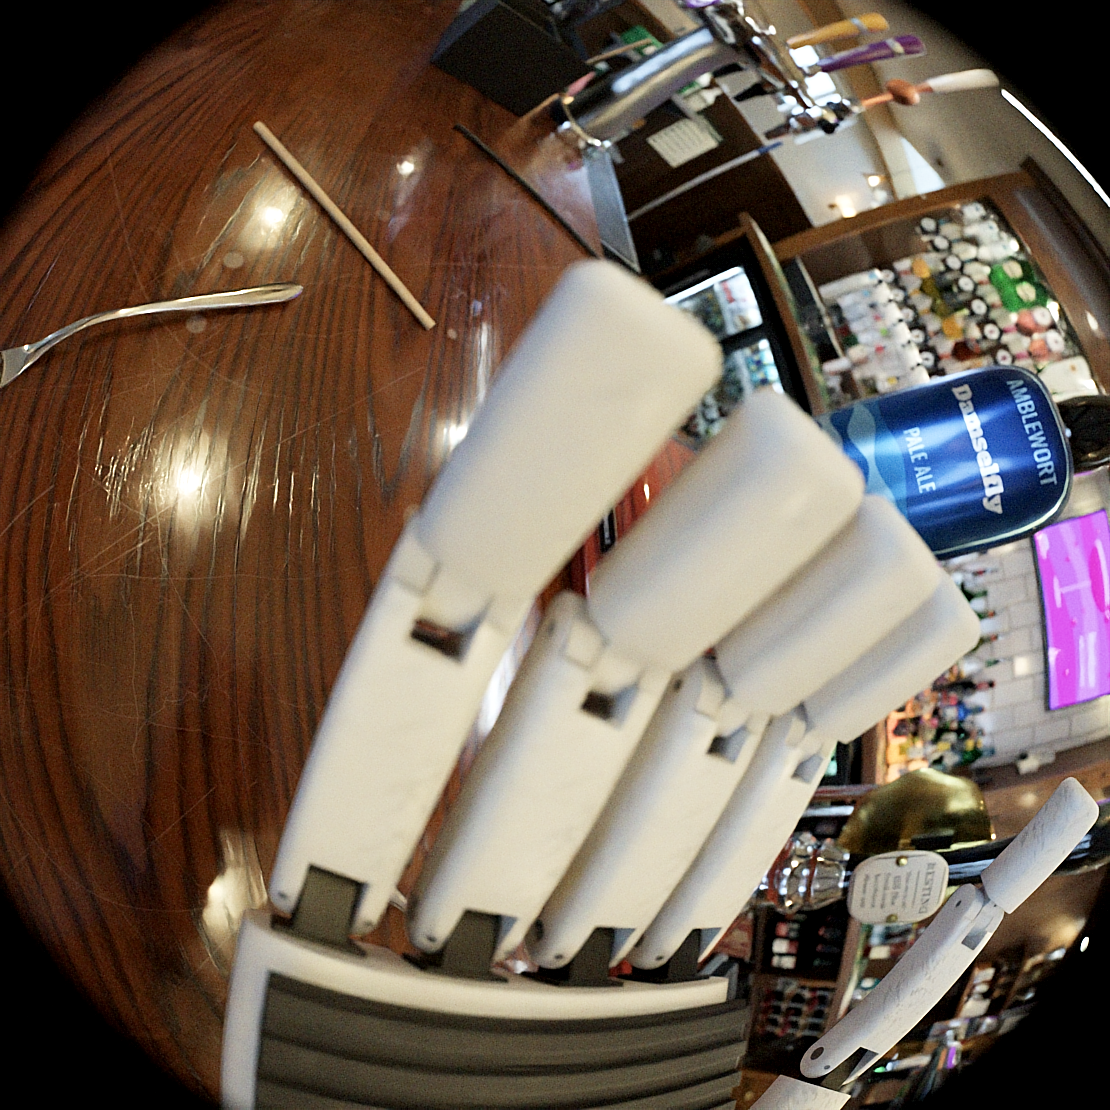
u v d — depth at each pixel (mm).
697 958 64
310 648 179
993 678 1343
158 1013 67
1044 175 728
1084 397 140
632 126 1423
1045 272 929
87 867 80
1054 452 147
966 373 195
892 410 221
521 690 57
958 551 201
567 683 52
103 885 82
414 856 187
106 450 123
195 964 95
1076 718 1004
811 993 1127
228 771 140
